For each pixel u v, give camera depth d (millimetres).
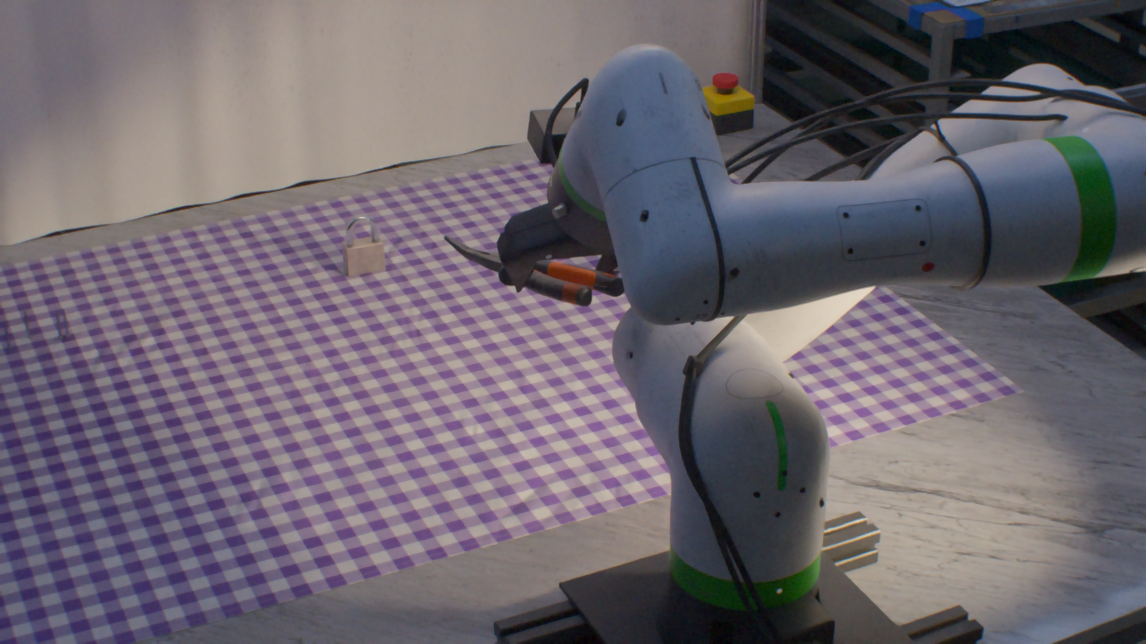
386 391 2049
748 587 1466
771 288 1381
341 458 1926
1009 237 1420
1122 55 3358
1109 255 1454
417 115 2594
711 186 1382
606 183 1408
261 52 2439
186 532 1805
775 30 3499
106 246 2383
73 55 2321
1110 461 1911
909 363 2099
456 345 2143
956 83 1566
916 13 2949
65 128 2365
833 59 3321
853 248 1394
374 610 1695
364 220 2281
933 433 1965
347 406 2021
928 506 1841
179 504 1849
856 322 2188
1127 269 1485
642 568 1676
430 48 2551
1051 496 1854
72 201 2417
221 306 2232
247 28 2417
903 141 1675
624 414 2003
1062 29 3511
